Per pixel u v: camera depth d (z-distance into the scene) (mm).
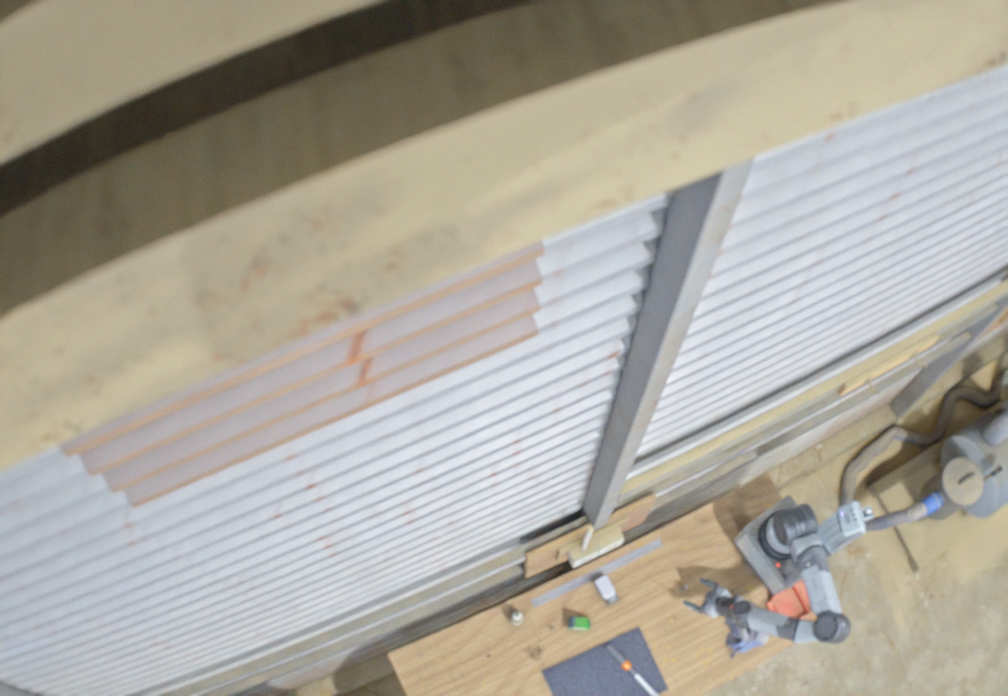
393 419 1537
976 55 688
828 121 677
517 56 507
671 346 1559
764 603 3026
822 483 4086
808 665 3718
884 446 4100
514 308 1353
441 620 3489
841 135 1327
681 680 2914
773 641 2966
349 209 507
